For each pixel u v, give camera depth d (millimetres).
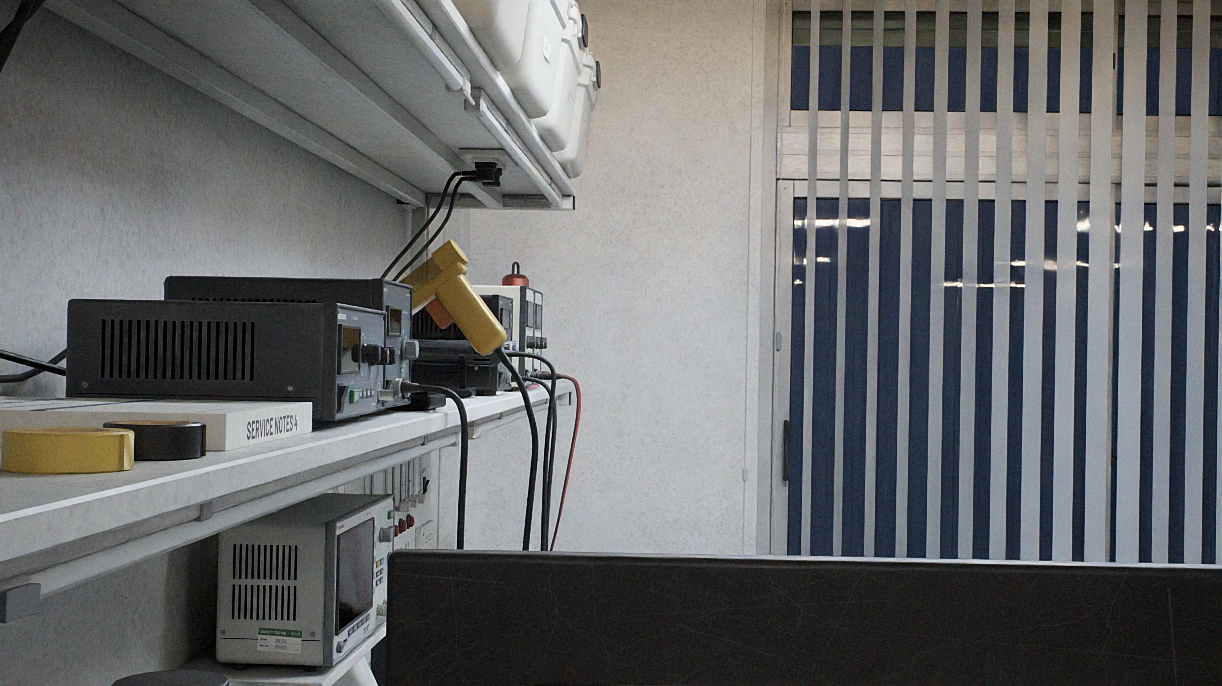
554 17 2073
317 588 1528
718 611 615
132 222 1576
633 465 3628
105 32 1411
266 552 1540
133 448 714
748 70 3625
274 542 1531
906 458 3491
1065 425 3498
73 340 1084
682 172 3630
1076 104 3479
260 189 2041
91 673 1330
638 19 3640
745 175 3623
